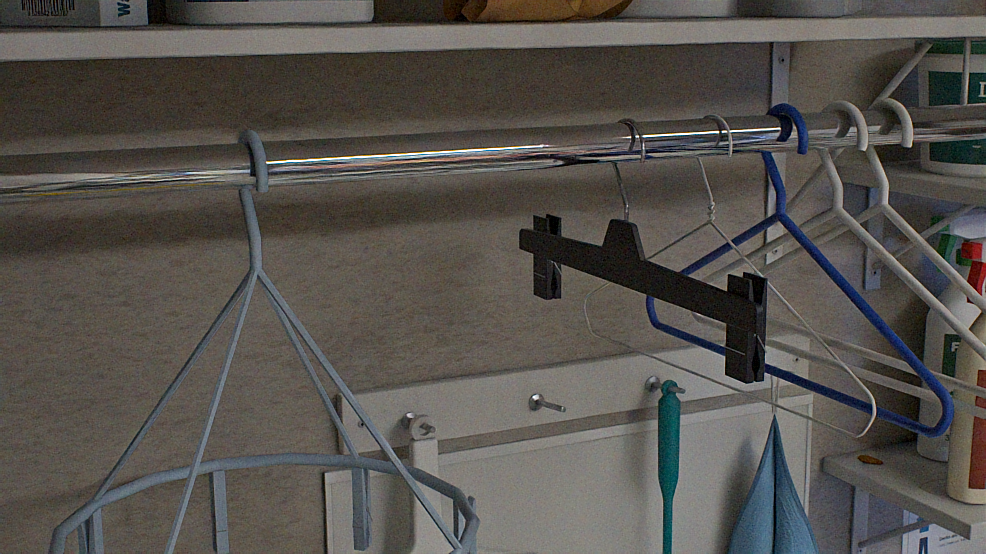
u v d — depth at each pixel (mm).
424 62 1261
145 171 864
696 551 1504
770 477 1467
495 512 1380
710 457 1488
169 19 1036
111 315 1178
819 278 1515
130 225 1171
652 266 1007
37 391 1163
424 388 1305
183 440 1228
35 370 1159
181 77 1166
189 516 1244
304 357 997
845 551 1611
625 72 1357
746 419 1500
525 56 1305
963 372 1393
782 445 1457
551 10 1019
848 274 1533
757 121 1071
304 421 1276
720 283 1457
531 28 970
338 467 1300
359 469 1101
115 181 857
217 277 1213
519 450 1376
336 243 1257
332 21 995
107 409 1192
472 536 939
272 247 1230
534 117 1322
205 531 1254
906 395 1606
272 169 900
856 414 1577
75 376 1175
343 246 1260
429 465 1274
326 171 918
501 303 1345
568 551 1429
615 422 1431
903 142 1120
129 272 1178
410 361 1313
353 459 1098
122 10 951
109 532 1214
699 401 1474
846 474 1527
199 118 1180
